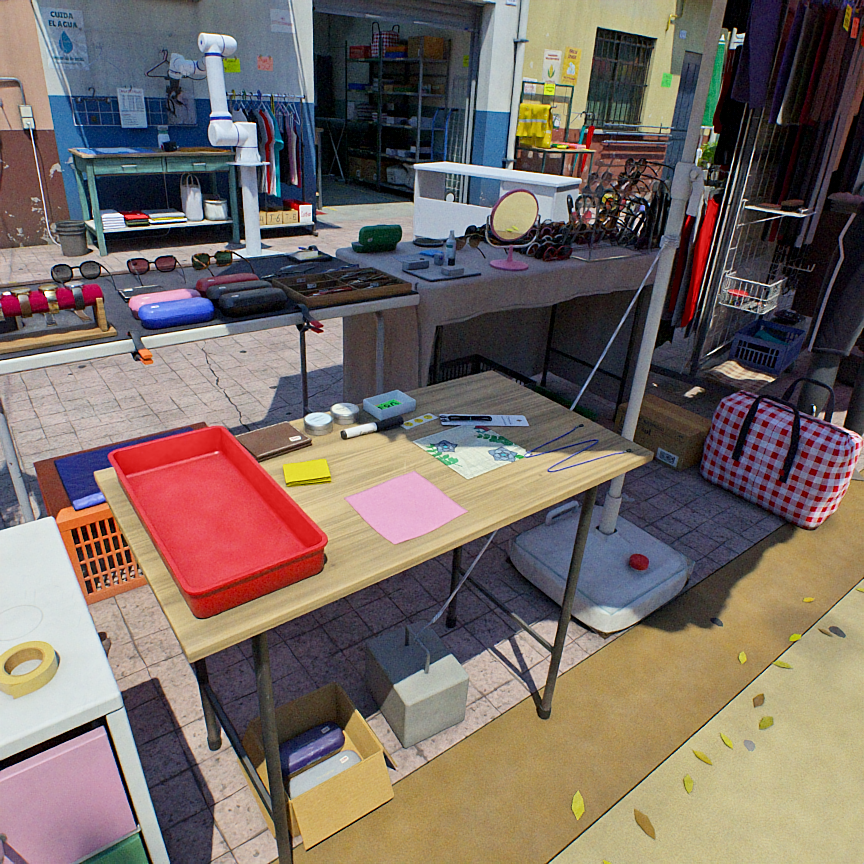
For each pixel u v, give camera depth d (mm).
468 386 1381
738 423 2268
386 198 8517
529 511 991
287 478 1001
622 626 1689
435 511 960
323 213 7162
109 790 704
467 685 1387
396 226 2173
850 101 2907
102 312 1335
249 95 5405
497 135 7635
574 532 1905
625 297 2755
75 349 1303
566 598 1294
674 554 1863
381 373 1872
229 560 831
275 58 5766
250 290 1560
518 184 4619
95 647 711
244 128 4743
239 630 730
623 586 1711
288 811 1160
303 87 6029
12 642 709
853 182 3615
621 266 2367
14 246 5137
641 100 9016
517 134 7584
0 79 4617
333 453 1096
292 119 6093
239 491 973
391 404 1262
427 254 2189
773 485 2217
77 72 4910
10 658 670
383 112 8999
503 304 2075
